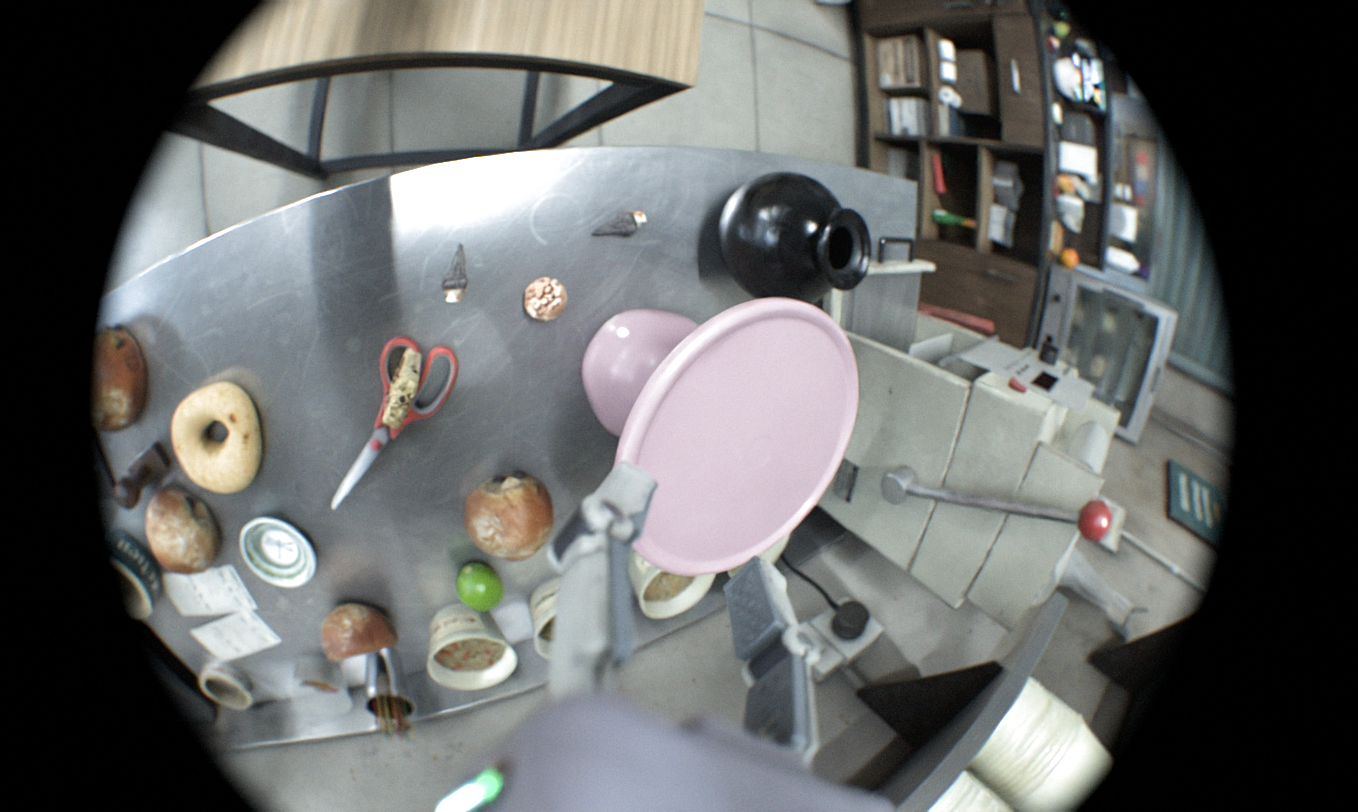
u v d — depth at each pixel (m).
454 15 0.222
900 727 0.389
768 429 0.326
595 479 0.511
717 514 0.336
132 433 0.190
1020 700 0.236
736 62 1.174
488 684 0.471
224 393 0.236
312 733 0.344
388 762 0.355
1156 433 0.883
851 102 1.463
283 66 0.166
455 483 0.423
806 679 0.077
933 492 0.436
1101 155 0.869
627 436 0.263
